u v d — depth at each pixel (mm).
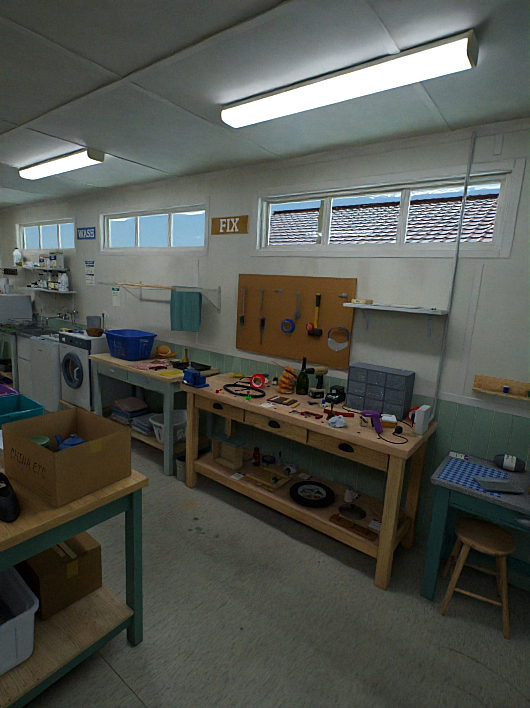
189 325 3644
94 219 4656
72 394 4290
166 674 1709
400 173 2467
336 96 1756
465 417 2405
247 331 3371
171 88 1925
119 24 1454
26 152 3115
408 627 2015
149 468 3528
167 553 2457
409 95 1863
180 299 3663
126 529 1747
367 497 2783
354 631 1974
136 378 3533
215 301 3596
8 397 2326
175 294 3711
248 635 1919
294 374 2943
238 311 3407
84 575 1832
